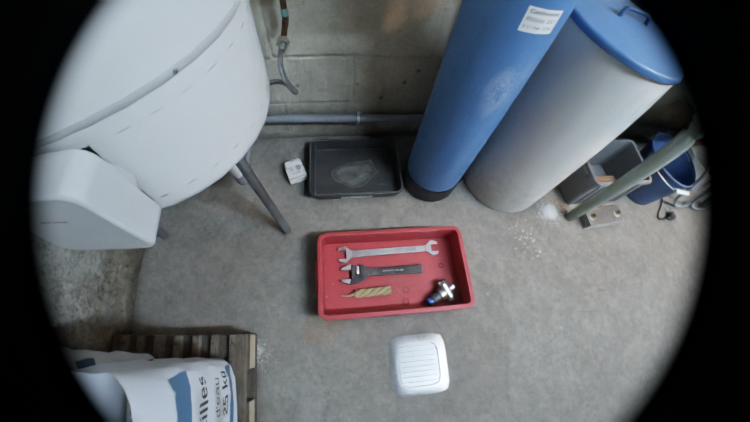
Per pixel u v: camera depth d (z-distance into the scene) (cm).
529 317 101.1
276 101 105.4
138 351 77.0
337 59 91.5
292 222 109.5
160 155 43.5
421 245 109.0
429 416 86.6
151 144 41.0
